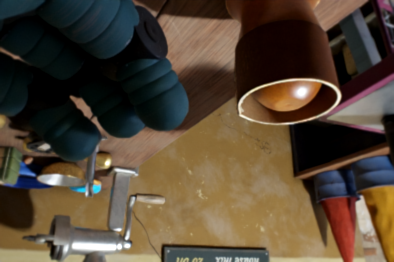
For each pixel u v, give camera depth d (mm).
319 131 1827
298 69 262
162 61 81
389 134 558
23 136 711
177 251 1202
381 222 1282
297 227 1537
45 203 1062
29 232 1009
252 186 1496
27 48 78
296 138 1715
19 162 798
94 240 811
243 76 291
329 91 309
